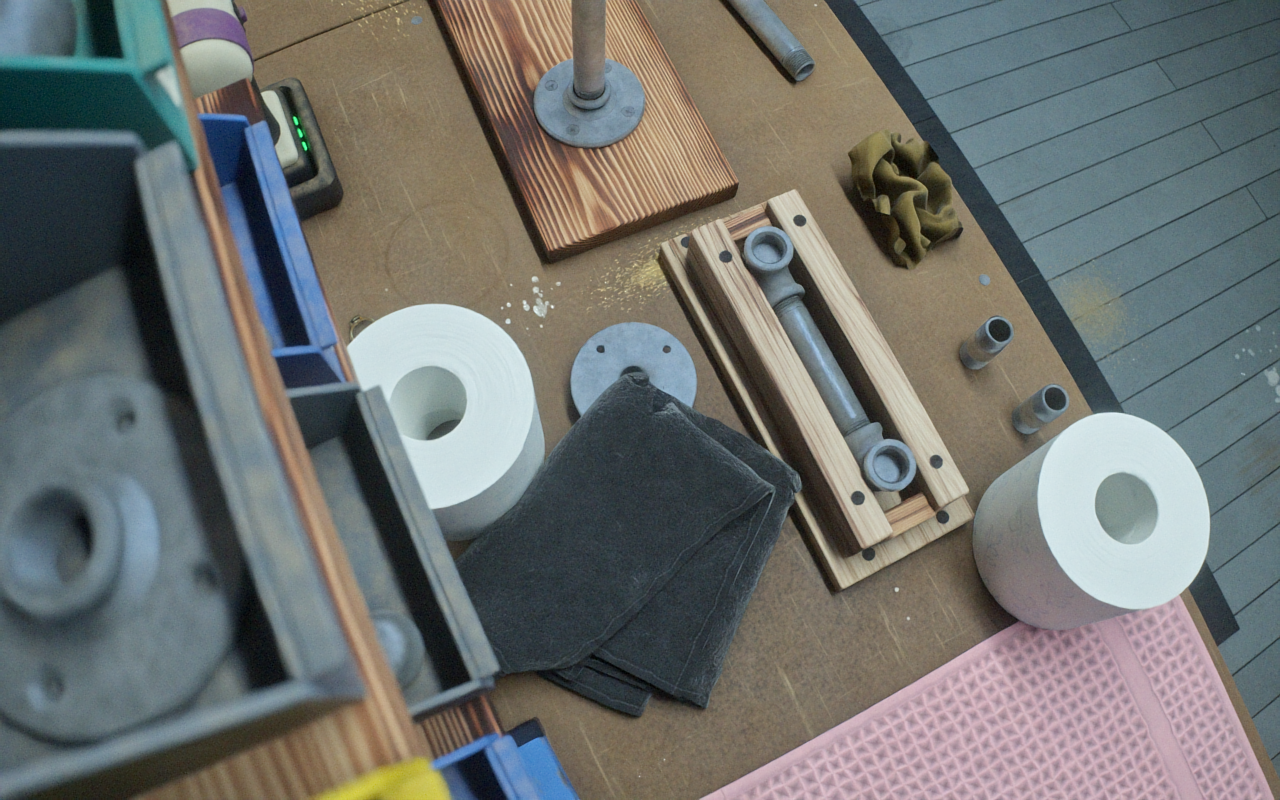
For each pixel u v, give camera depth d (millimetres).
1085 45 1806
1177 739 516
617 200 589
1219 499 1502
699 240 549
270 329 359
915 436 518
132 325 188
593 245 593
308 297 330
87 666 161
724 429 541
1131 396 1552
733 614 514
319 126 618
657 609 511
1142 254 1648
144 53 174
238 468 148
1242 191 1719
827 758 505
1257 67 1840
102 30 213
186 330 155
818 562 543
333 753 168
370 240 592
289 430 194
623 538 512
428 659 323
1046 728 515
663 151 603
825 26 670
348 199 601
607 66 616
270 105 562
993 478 566
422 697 319
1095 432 475
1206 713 522
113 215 177
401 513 339
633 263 597
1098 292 1614
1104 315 1599
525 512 504
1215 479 1513
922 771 505
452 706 316
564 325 581
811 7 675
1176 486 466
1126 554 452
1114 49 1810
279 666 169
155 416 177
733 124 636
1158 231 1667
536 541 507
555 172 593
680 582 515
